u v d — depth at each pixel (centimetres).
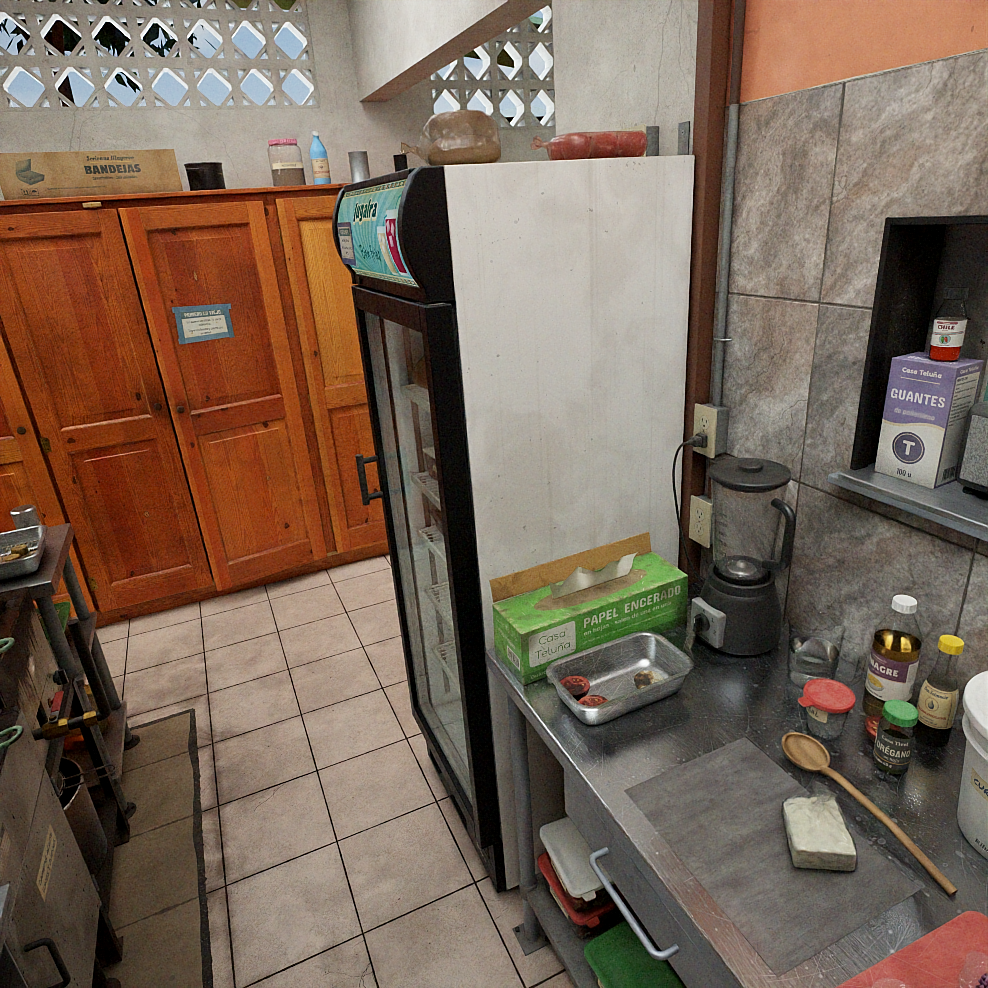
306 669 296.1
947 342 110.7
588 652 135.0
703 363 154.9
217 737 260.2
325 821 220.4
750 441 150.0
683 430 162.5
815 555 140.1
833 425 129.1
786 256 130.6
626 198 136.6
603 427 152.5
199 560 343.7
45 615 197.2
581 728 124.7
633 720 125.7
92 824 189.0
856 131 112.4
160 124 326.1
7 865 122.9
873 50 107.8
